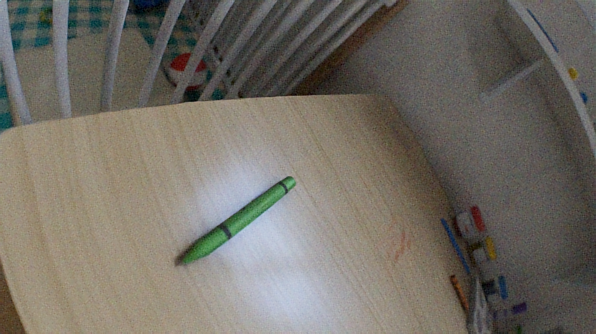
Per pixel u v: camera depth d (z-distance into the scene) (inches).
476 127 15.38
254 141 6.37
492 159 14.75
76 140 3.41
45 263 2.16
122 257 3.06
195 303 3.37
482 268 15.71
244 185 5.42
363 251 6.76
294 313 4.33
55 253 2.35
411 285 7.43
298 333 4.09
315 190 6.87
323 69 21.67
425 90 17.84
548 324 9.55
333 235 6.34
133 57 23.02
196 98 27.24
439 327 7.18
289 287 4.65
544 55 8.08
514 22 9.49
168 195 4.17
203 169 4.96
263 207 4.98
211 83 15.27
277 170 6.34
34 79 14.08
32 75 14.03
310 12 23.65
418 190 12.59
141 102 12.59
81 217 2.92
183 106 5.46
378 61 20.14
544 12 9.14
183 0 8.19
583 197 8.76
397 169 11.88
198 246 3.72
